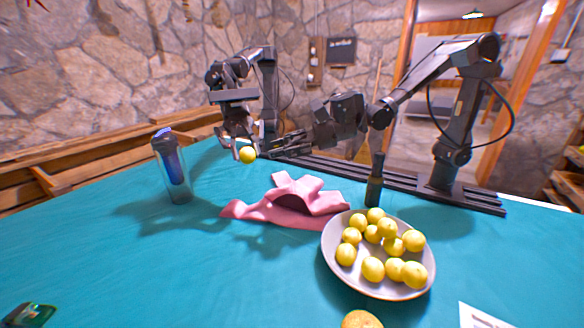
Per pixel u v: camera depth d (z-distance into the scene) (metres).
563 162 1.655
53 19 1.118
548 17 1.552
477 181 2.212
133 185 0.777
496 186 2.083
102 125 1.382
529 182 1.936
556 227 0.545
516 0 4.816
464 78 0.544
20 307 0.376
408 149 3.002
